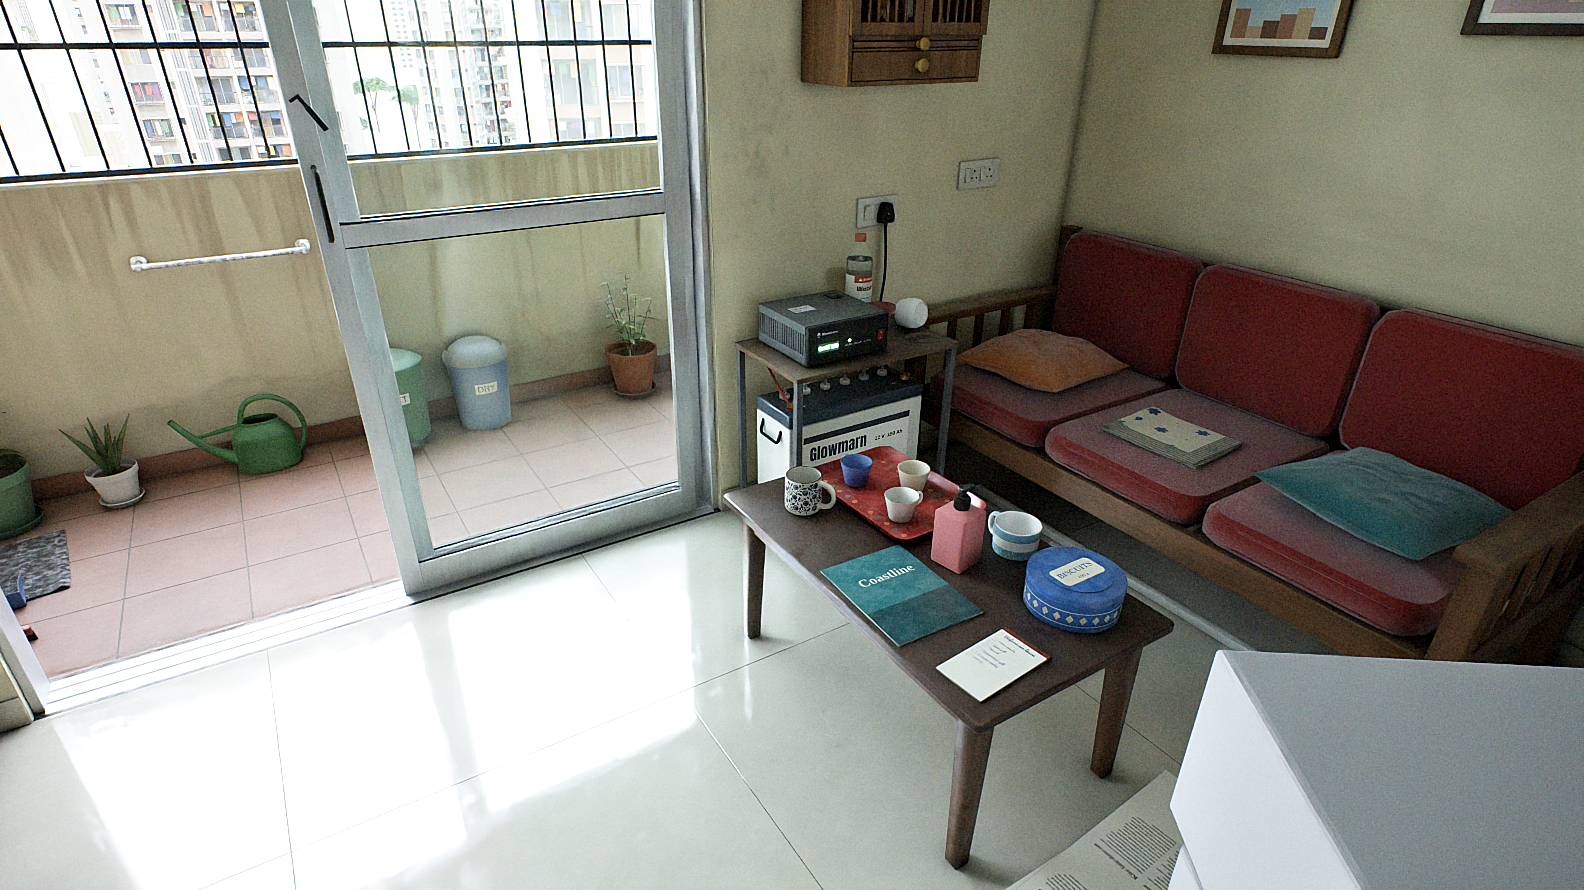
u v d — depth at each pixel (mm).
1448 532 1795
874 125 2538
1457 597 1615
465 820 1726
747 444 2759
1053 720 1981
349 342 2036
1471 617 1603
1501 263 2056
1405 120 2153
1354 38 2205
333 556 2563
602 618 2307
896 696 2048
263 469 3012
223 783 1806
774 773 1837
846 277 2565
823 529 1933
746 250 2473
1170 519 2156
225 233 2827
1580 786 246
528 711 1997
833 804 1766
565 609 2341
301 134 1823
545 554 2569
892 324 2673
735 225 2422
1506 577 1569
